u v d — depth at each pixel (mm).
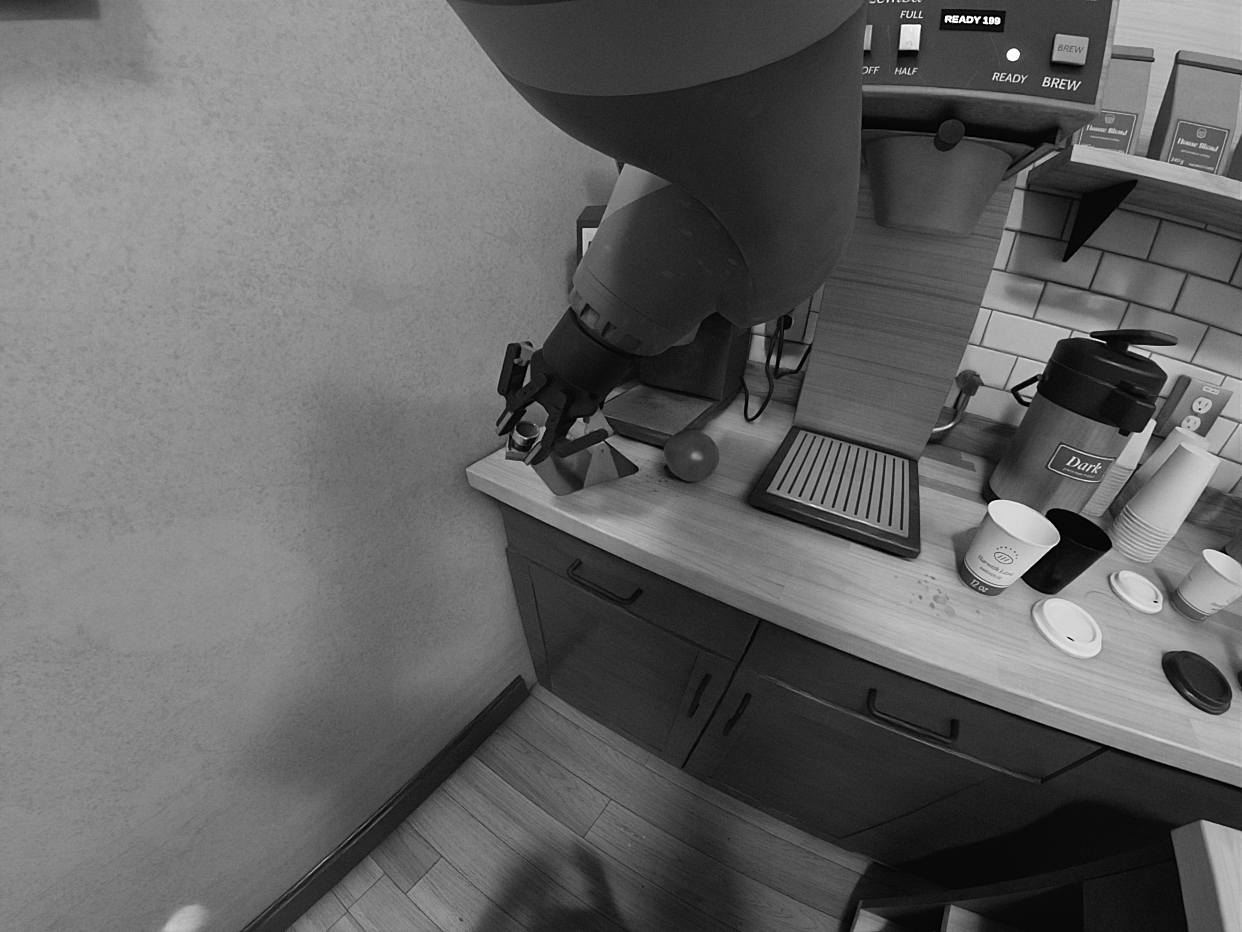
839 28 79
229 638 408
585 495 608
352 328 447
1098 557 344
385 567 601
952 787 422
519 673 1086
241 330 344
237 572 405
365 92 339
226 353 339
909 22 222
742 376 912
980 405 688
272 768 485
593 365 318
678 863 740
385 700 673
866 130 335
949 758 400
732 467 679
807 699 498
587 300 281
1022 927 307
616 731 955
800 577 461
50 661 237
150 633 325
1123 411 352
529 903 657
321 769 571
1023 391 627
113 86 173
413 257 477
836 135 120
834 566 475
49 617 237
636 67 84
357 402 485
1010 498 529
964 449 730
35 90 133
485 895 665
